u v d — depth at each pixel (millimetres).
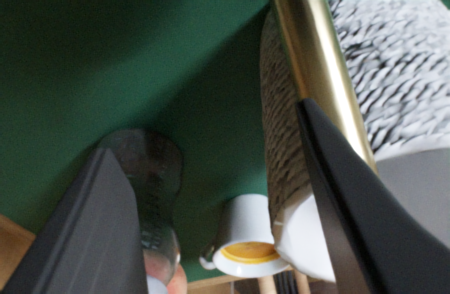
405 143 105
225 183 321
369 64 129
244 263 338
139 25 217
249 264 339
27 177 318
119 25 217
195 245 398
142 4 207
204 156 297
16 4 208
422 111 111
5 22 216
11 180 321
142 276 68
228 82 245
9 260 737
